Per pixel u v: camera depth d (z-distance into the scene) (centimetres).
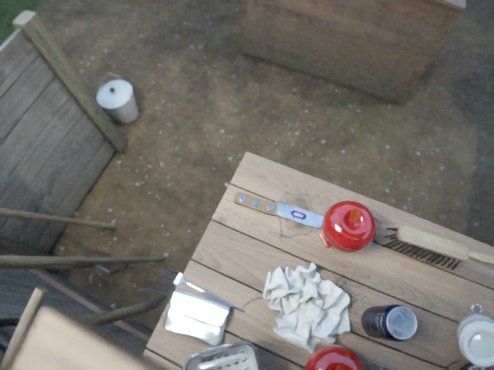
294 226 65.0
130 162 174.5
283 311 56.8
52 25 228.2
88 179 160.9
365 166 171.0
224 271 61.5
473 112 185.8
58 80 118.8
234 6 229.0
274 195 68.0
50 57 108.2
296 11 162.2
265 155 174.9
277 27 177.1
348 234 53.9
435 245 56.4
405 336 45.3
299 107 188.3
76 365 13.0
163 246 154.4
